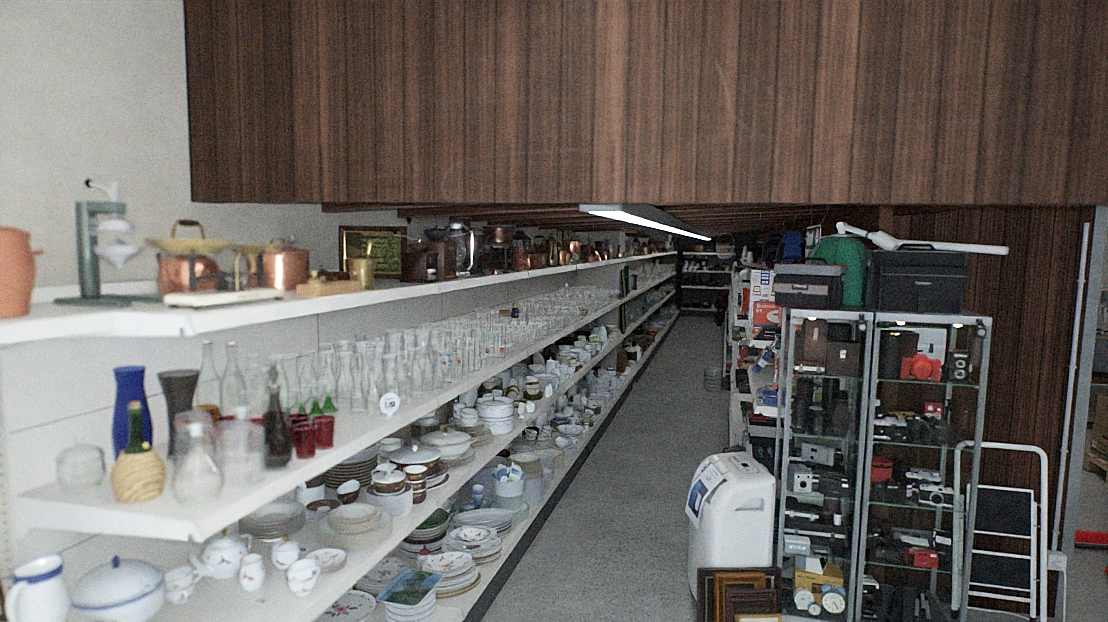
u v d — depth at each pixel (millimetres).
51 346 1782
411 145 2065
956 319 2759
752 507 2987
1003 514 3151
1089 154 1624
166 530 1586
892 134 1727
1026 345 3133
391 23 2043
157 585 1837
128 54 2029
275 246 1847
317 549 2388
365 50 2073
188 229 2284
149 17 2096
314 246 2985
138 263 2096
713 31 1812
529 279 6089
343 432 2302
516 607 3221
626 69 1880
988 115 1669
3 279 1385
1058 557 3137
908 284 2783
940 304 2767
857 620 2966
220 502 1679
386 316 3542
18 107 1724
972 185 1693
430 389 2984
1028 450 3156
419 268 2778
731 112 1821
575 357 6103
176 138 2218
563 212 4214
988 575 3143
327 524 2445
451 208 3634
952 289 2744
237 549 2185
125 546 2033
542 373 5119
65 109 1845
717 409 7154
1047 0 1615
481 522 3571
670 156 1873
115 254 1691
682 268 16757
